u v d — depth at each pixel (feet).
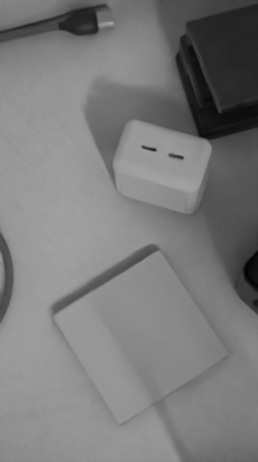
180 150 1.773
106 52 2.016
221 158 1.943
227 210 1.913
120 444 1.796
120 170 1.779
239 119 1.912
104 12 2.000
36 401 1.823
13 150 1.963
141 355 1.814
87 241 1.905
